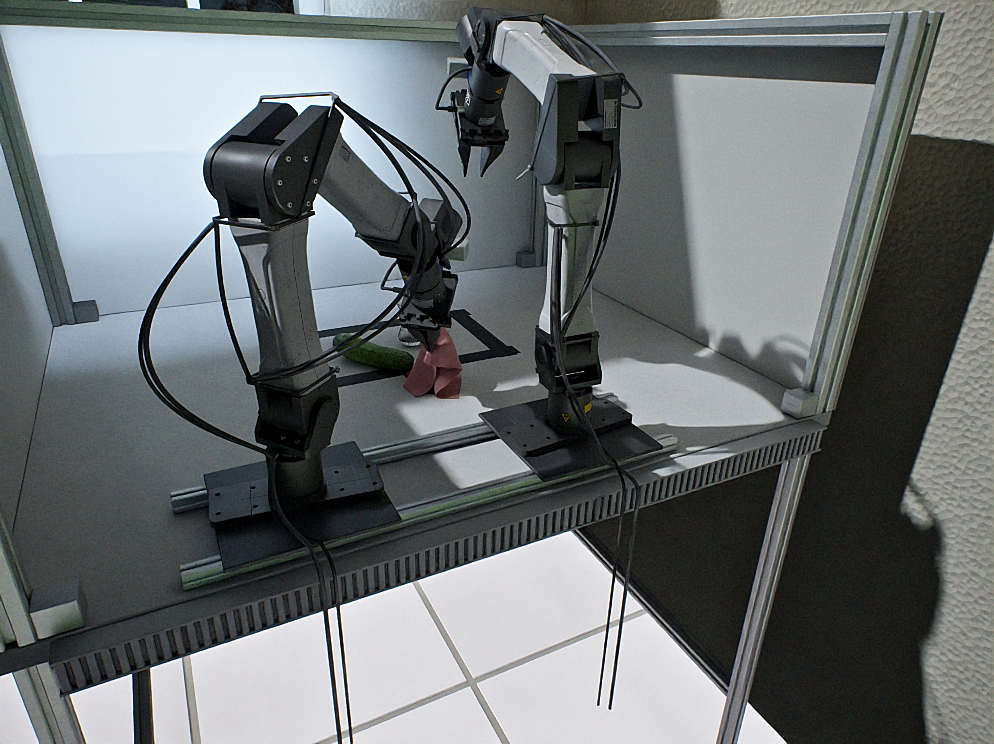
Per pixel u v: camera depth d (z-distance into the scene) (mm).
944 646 1169
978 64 967
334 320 1439
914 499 1168
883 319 1158
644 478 933
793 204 1119
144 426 1022
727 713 1446
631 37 1338
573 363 934
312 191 674
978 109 976
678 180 1346
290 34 1352
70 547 775
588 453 933
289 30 1349
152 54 1296
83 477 900
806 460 1163
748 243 1217
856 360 1217
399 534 808
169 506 847
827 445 1305
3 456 824
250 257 686
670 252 1404
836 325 1041
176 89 1335
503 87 1028
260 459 948
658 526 1837
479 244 1774
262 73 1392
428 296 988
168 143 1365
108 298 1426
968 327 1040
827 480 1319
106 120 1304
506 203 1763
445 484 903
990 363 1021
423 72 1537
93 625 673
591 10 1701
